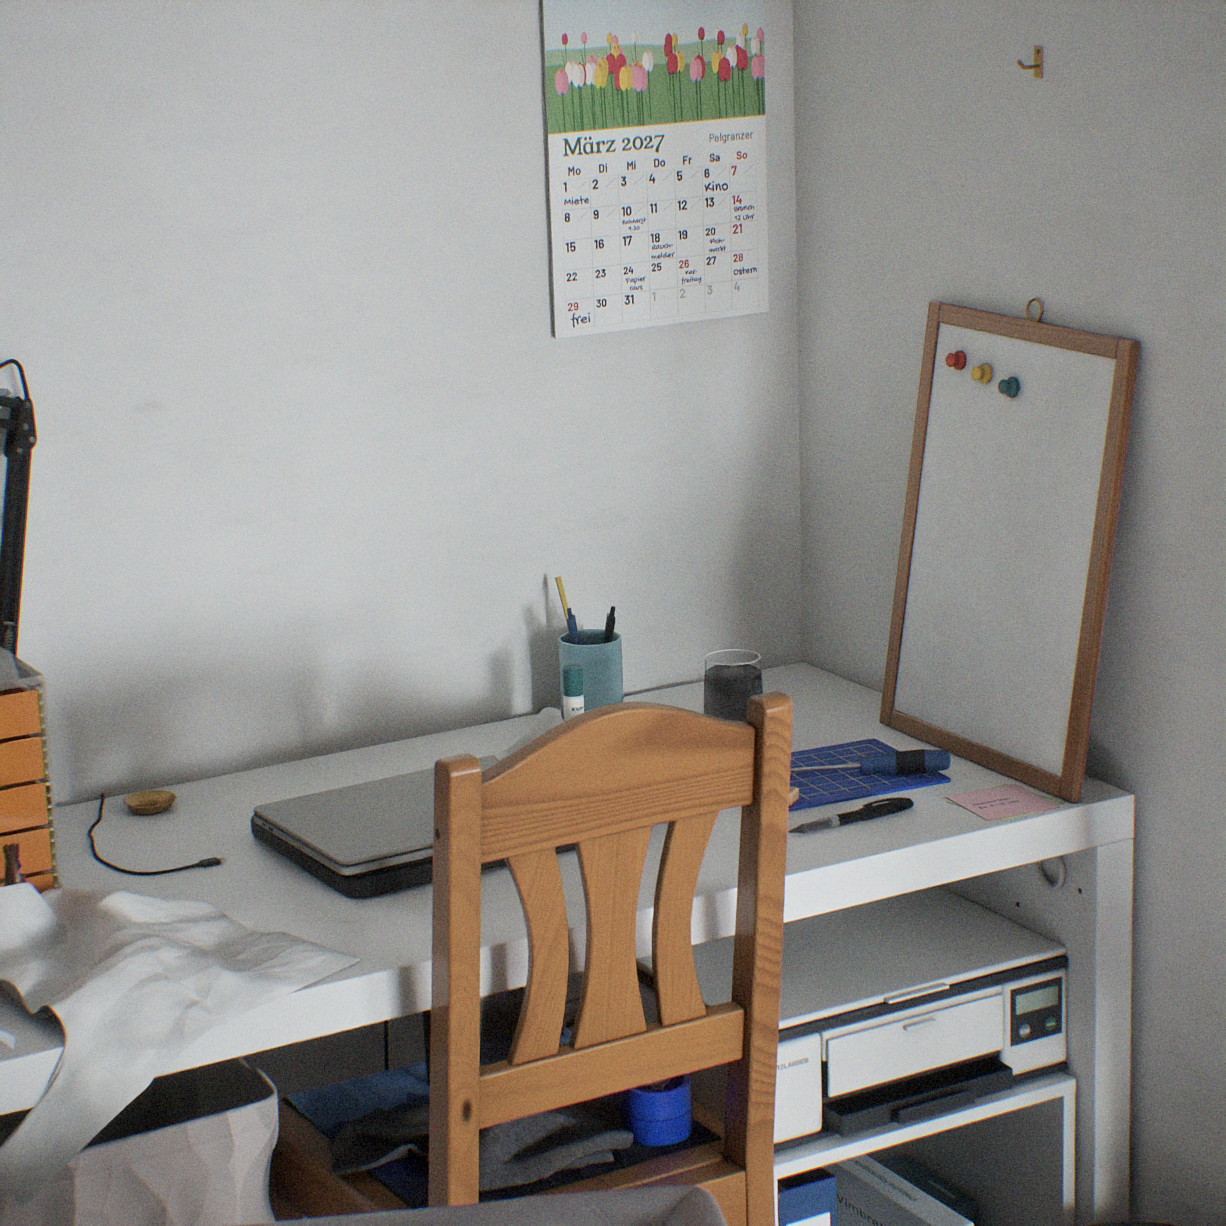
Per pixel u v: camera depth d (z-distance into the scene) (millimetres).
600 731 2733
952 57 3319
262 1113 2901
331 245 3340
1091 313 3175
